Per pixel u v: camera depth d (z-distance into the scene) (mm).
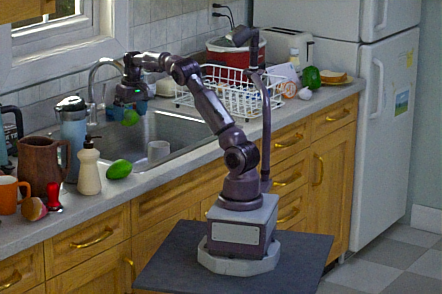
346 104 4280
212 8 4331
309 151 4048
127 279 3140
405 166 4893
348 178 4424
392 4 4400
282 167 3877
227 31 4483
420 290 4414
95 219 2946
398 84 4623
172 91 3968
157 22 4030
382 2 4305
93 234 2953
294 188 3997
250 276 2831
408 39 4630
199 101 2857
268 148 3035
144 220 3161
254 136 3582
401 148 4802
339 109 4224
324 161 4189
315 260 2941
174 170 3192
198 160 3300
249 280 2806
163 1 4037
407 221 5128
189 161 3258
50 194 2785
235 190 2824
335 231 4417
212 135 3511
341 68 4384
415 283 4482
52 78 3573
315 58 4444
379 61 4310
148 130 3799
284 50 4259
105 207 2922
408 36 4624
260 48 4092
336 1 4315
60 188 2993
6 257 2596
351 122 4342
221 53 4014
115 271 3084
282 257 2958
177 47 4180
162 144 3720
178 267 2878
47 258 2791
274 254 2868
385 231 5053
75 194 2949
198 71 2898
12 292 2689
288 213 4003
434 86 4862
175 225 3172
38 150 2810
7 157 3094
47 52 3544
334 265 4630
